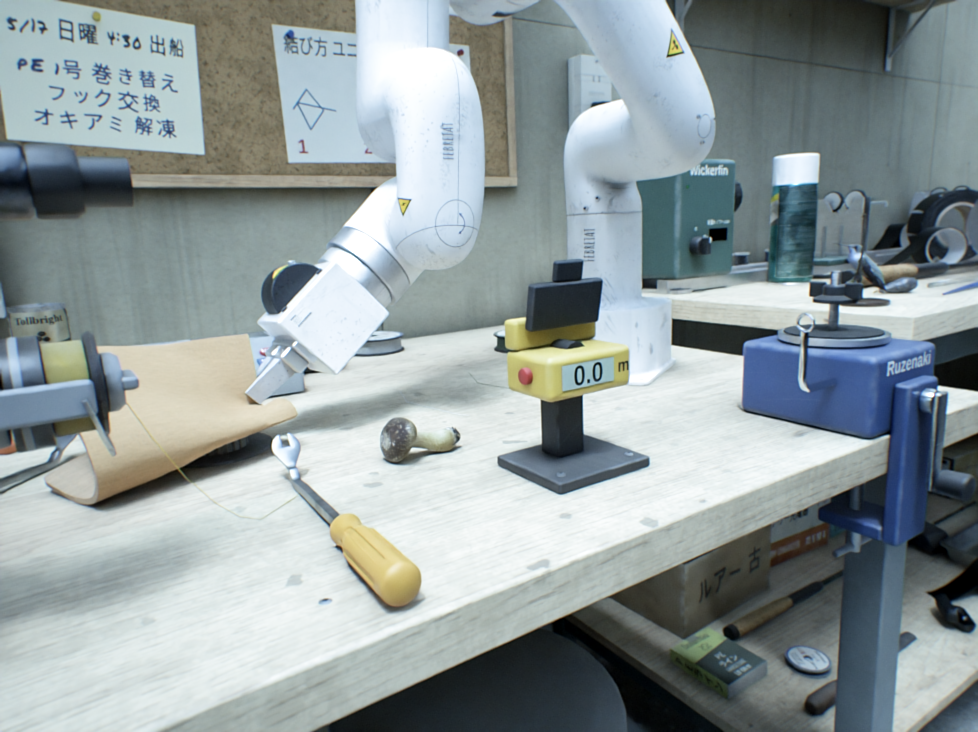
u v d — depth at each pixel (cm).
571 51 114.4
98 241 80.4
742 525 40.9
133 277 82.9
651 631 116.6
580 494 41.2
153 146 80.8
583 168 68.4
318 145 91.6
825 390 50.4
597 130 65.5
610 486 42.2
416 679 29.0
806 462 44.8
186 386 50.8
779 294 88.6
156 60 79.7
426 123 50.9
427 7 54.0
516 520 37.9
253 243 90.2
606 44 53.7
